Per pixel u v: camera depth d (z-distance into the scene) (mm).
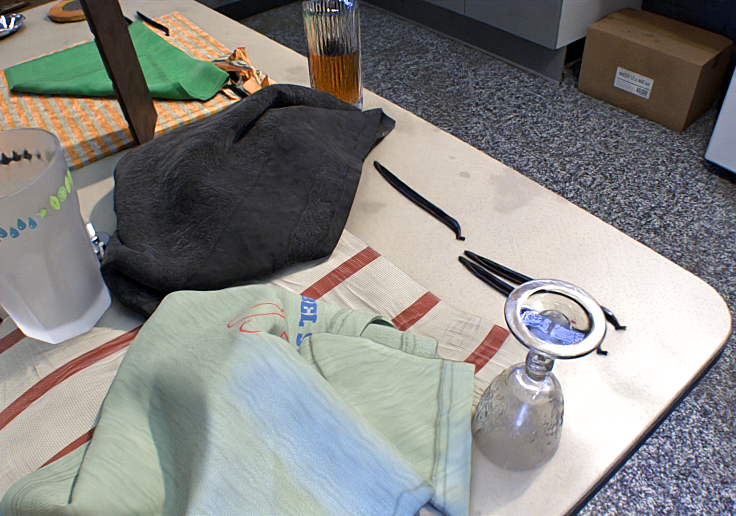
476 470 318
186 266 406
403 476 290
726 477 1059
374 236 456
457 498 301
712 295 399
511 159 1809
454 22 2386
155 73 657
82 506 269
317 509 287
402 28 2540
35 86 640
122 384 336
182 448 298
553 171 1759
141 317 405
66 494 286
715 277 1427
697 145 1840
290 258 423
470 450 316
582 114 1987
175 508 289
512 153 1832
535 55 2154
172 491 296
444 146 539
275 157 465
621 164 1775
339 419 299
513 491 308
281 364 305
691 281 409
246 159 468
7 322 405
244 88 595
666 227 1565
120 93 481
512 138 1891
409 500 288
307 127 483
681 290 404
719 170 1742
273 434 297
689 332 377
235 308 364
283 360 306
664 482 1062
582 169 1762
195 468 276
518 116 1986
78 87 629
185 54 683
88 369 374
